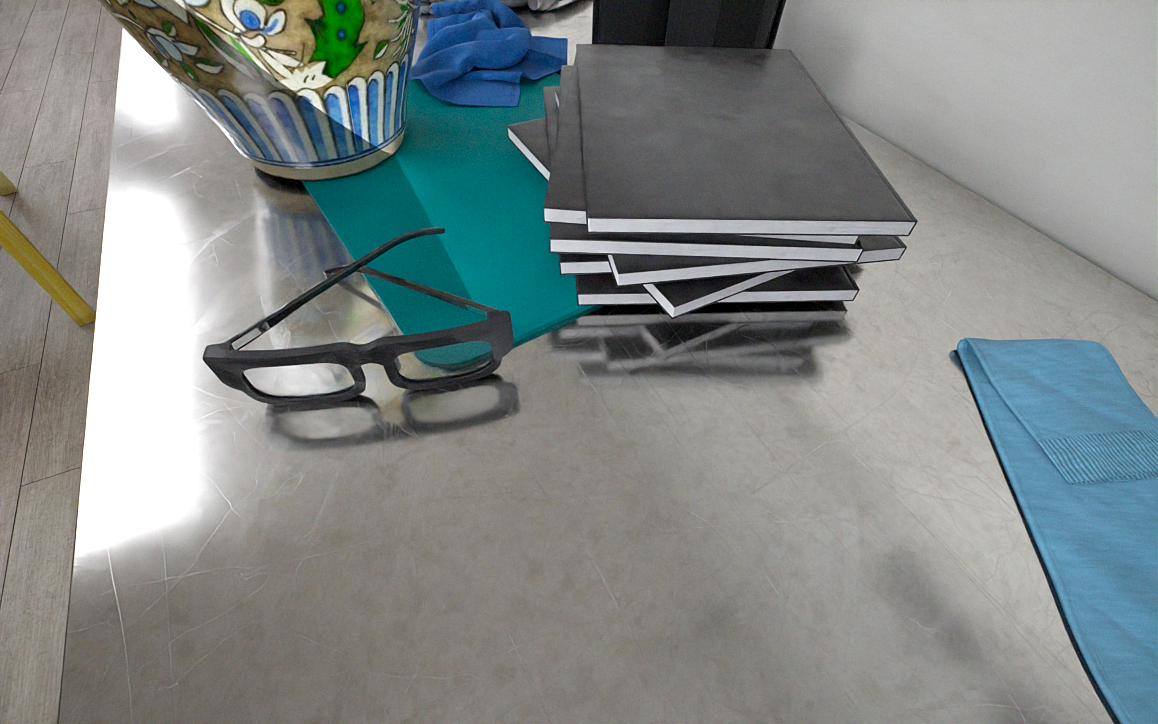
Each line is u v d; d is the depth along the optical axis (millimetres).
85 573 213
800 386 289
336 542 225
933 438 270
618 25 542
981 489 252
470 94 489
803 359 301
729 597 217
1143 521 242
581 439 262
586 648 203
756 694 195
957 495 250
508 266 338
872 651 206
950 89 420
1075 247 381
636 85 367
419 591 214
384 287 321
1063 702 197
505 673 196
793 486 250
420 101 479
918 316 328
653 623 209
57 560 1176
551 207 286
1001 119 396
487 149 429
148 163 406
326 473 245
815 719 191
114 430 256
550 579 219
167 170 401
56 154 2226
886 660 204
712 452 260
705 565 225
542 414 271
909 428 274
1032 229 392
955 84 416
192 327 300
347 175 394
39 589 1137
